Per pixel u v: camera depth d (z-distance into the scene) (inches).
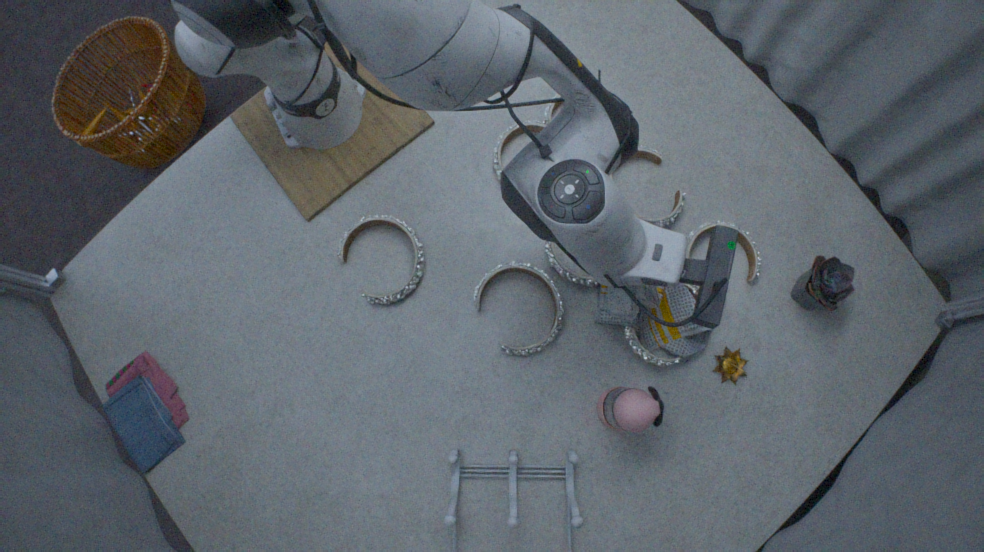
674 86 39.34
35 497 23.72
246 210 37.53
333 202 37.60
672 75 39.52
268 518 33.66
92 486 28.60
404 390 35.27
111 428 63.15
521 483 34.20
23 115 72.12
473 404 35.12
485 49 16.41
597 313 35.80
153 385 34.39
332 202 37.48
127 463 62.35
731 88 39.38
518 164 23.51
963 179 29.23
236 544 33.29
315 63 30.01
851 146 36.61
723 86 39.40
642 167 38.08
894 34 27.35
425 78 16.08
